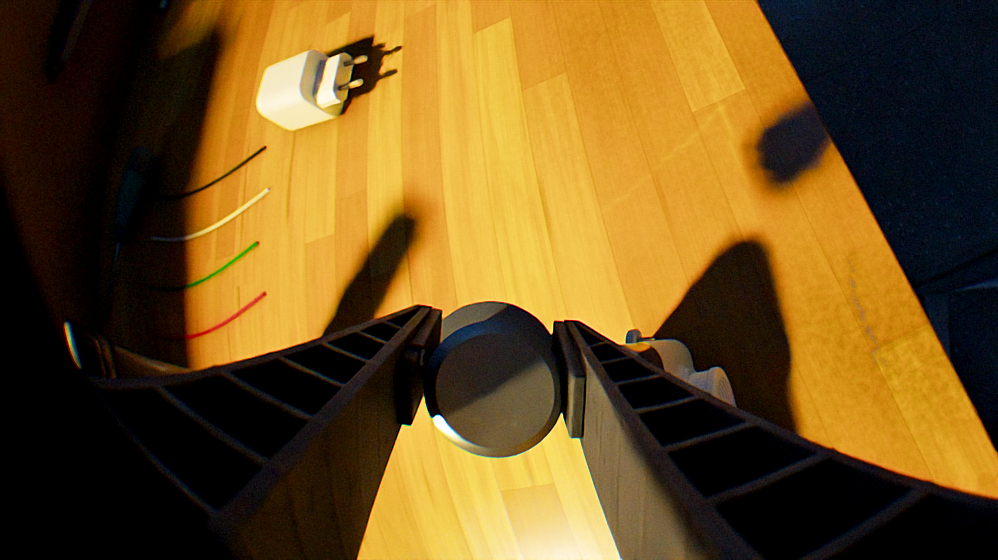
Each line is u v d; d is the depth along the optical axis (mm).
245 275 222
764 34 254
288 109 256
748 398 161
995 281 746
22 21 212
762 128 226
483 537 133
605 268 201
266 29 356
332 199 246
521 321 94
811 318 175
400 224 230
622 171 227
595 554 128
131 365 80
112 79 358
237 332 199
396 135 264
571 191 225
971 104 1077
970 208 948
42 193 184
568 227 215
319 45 326
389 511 138
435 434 164
